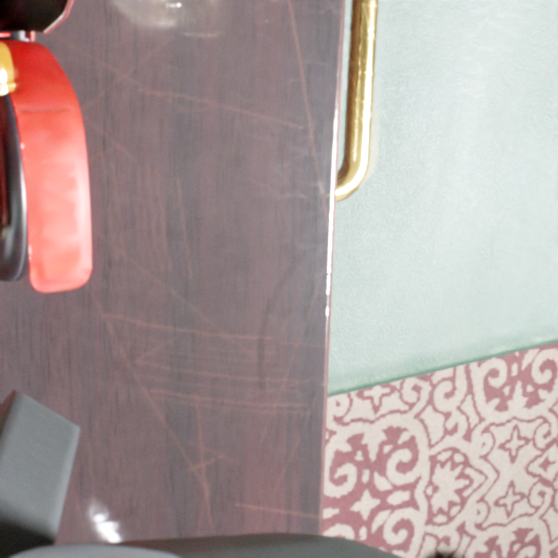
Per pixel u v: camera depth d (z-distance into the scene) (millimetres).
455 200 588
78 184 226
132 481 318
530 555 1285
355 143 383
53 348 295
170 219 309
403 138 558
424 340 600
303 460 356
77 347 299
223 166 316
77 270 232
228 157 316
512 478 1238
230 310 327
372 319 573
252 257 328
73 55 281
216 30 306
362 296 566
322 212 341
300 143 331
